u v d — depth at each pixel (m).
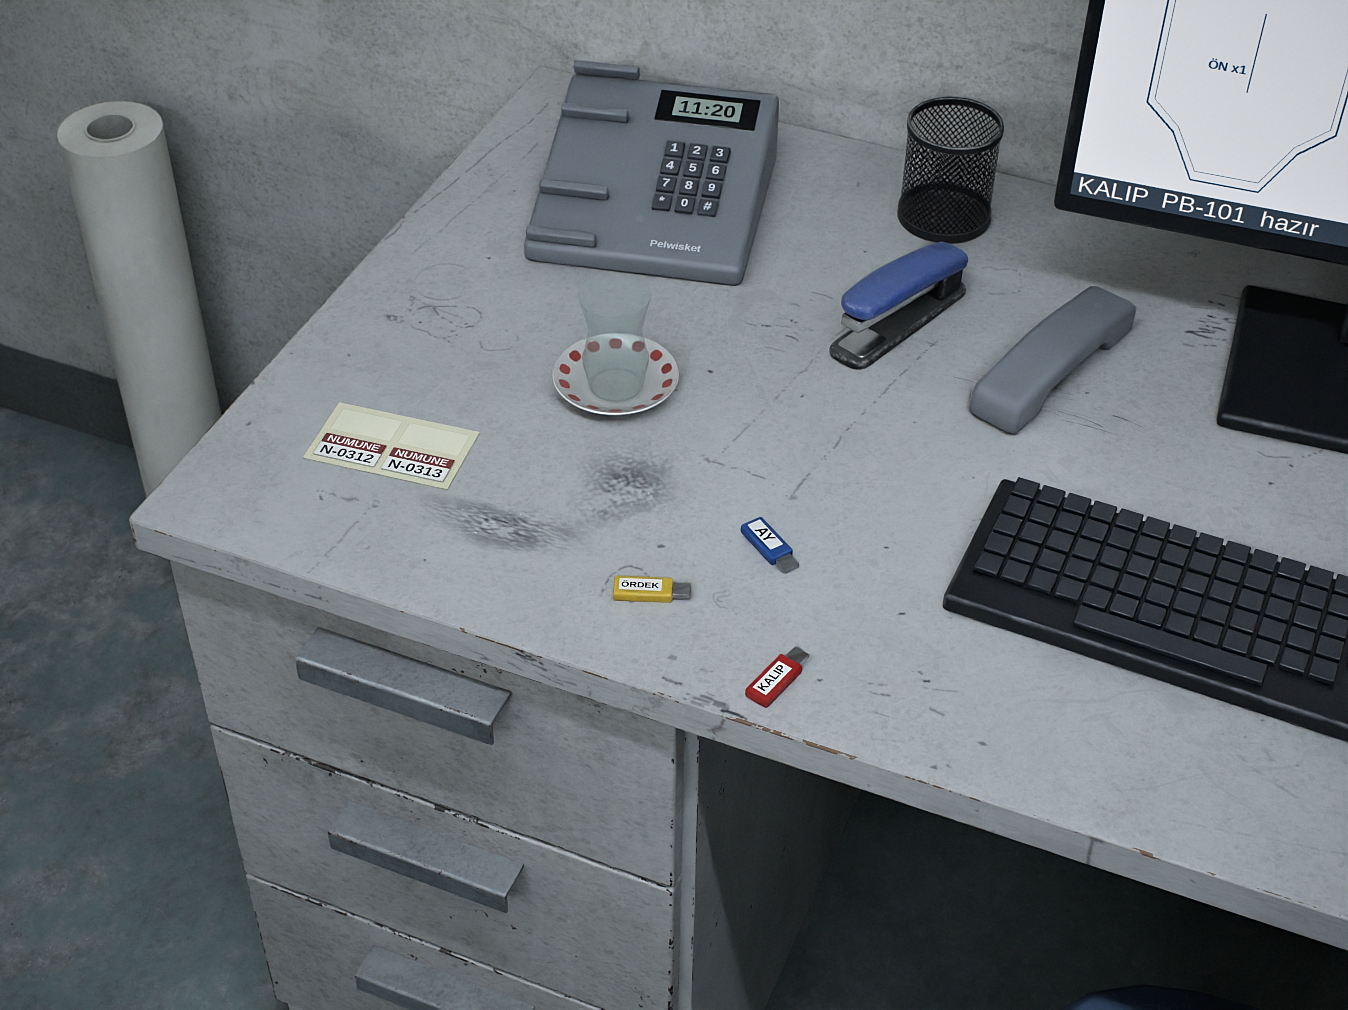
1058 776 1.238
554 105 1.821
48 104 2.203
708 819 1.456
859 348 1.542
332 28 1.962
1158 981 1.980
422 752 1.475
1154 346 1.562
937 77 1.719
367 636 1.404
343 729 1.498
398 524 1.403
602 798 1.418
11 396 2.603
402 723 1.460
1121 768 1.243
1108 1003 1.427
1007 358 1.494
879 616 1.340
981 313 1.592
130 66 2.111
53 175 2.278
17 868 2.072
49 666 2.284
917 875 2.074
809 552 1.386
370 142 2.042
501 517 1.410
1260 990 1.974
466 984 1.679
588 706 1.352
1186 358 1.551
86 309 2.417
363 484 1.434
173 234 2.110
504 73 1.911
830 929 2.023
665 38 1.808
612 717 1.349
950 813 1.245
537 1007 1.662
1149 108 1.421
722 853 1.540
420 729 1.455
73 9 2.090
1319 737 1.263
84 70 2.144
